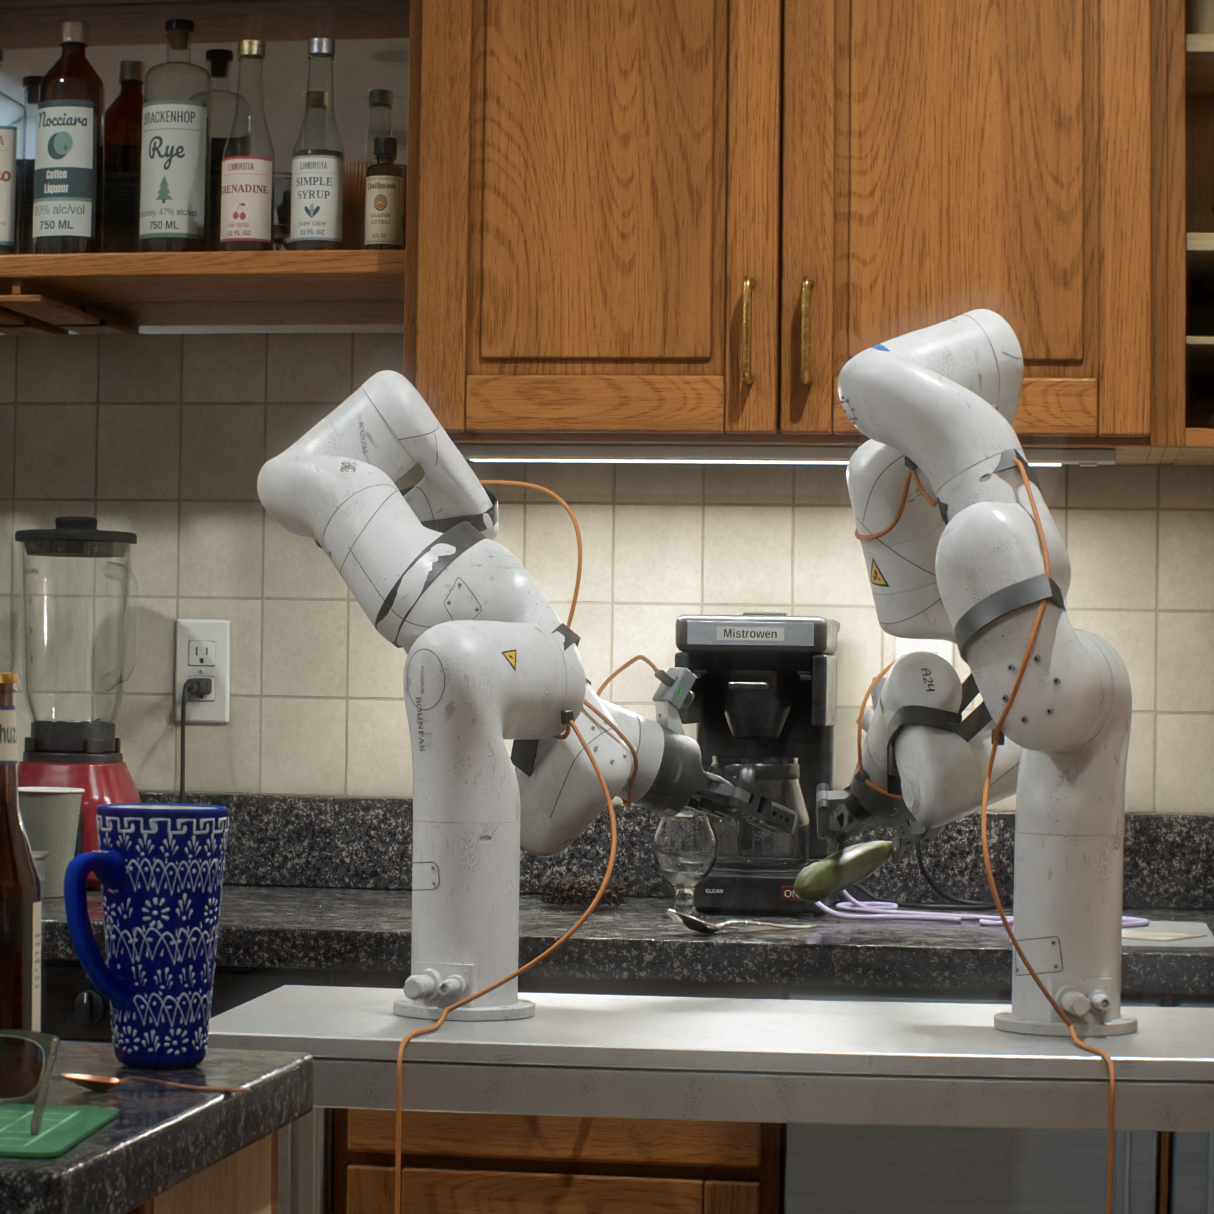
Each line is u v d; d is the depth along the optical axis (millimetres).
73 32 3725
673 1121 3119
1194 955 3022
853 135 3399
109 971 1982
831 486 3710
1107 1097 2495
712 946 3095
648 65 3435
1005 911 3566
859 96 3398
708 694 3623
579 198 3444
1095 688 2610
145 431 3842
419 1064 2560
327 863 3783
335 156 3627
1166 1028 2710
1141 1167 3049
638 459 3487
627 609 3745
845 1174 3095
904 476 2864
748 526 3724
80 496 3854
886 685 2965
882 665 3696
